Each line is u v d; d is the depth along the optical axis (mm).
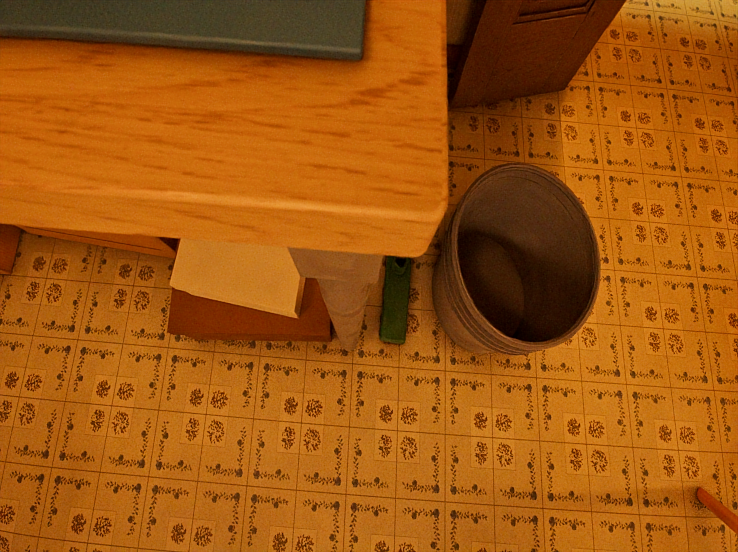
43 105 140
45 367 850
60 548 770
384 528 792
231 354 866
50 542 772
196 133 138
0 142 136
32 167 134
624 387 867
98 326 873
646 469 828
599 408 856
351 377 860
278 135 139
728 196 984
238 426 832
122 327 874
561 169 990
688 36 1099
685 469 829
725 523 740
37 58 144
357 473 815
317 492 805
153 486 800
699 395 866
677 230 958
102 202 139
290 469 814
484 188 732
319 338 829
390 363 869
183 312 756
